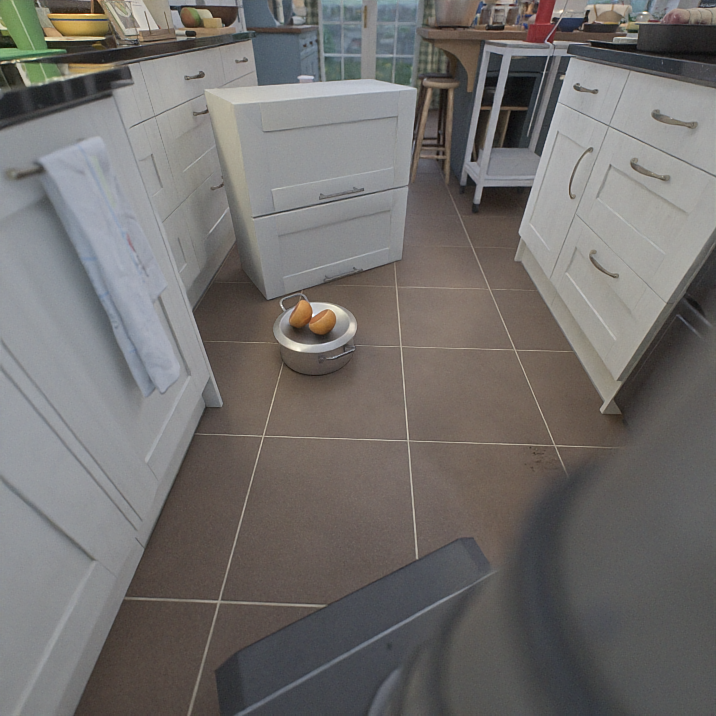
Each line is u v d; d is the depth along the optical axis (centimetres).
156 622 82.5
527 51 199.8
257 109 129.5
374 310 170.6
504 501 104.0
